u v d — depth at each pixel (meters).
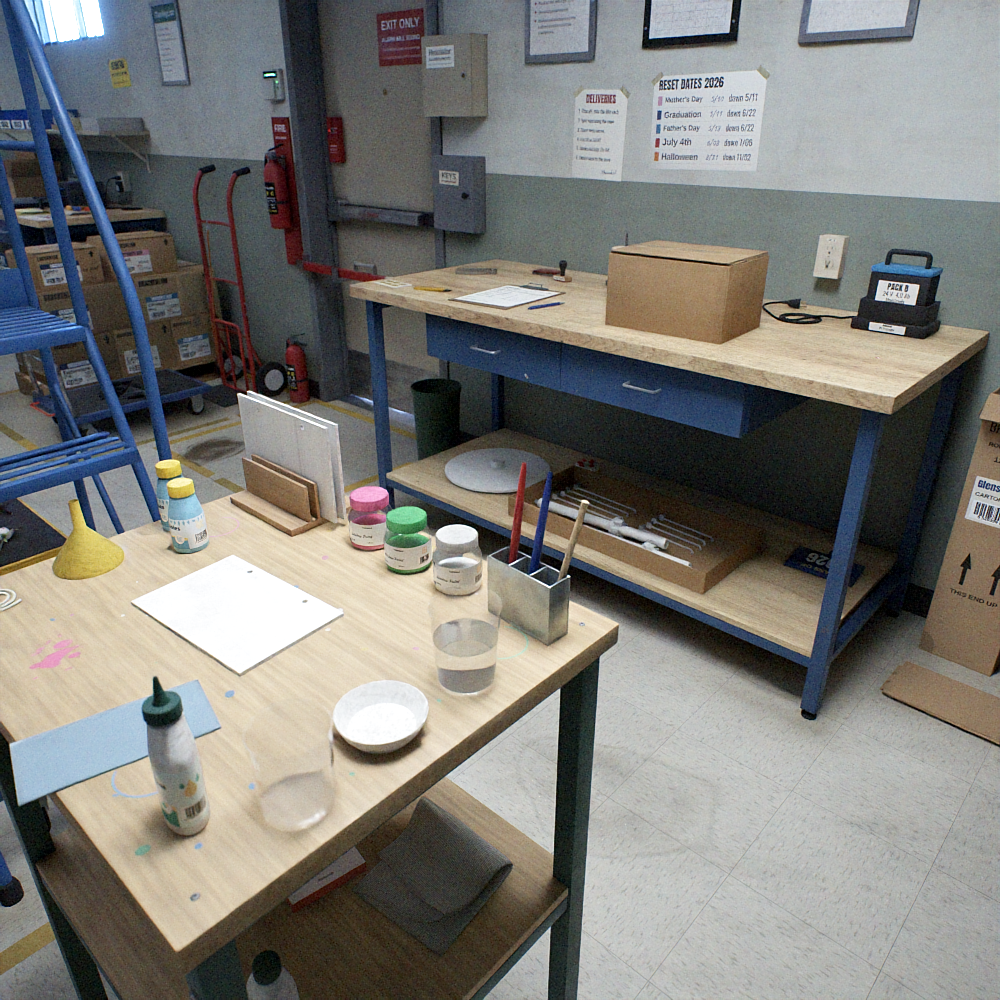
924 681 2.170
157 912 0.609
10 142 1.698
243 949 1.045
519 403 3.369
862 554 2.431
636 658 2.288
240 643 0.913
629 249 2.092
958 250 2.093
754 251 2.058
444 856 1.147
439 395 3.286
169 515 1.093
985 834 1.725
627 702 2.116
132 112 4.781
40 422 4.072
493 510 2.706
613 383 2.124
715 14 2.308
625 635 2.390
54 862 1.168
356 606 0.991
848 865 1.654
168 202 4.839
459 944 1.051
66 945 1.251
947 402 2.166
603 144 2.699
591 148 2.736
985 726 2.009
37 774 0.733
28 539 2.314
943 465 2.292
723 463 2.787
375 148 3.675
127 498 3.256
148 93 4.587
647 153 2.602
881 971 1.448
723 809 1.788
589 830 1.735
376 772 0.739
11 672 0.873
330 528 1.179
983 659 2.207
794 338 2.035
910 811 1.782
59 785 0.722
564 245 2.946
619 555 2.391
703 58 2.380
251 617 0.960
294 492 1.167
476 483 2.853
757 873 1.636
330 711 0.815
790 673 2.225
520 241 3.081
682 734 2.006
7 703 0.827
